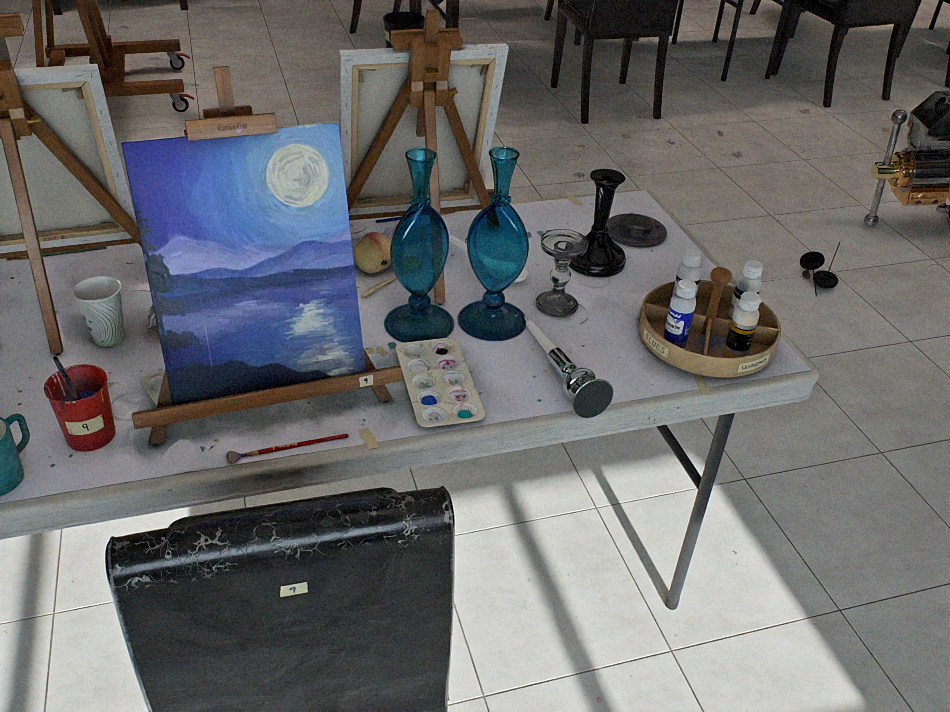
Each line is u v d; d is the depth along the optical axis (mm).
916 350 2959
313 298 1388
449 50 1555
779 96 4721
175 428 1439
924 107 3371
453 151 1822
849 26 4424
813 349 2939
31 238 1500
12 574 2092
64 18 5202
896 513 2370
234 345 1371
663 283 1847
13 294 1714
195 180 1276
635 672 1958
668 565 2198
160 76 4563
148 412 1343
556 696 1904
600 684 1931
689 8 5905
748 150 4162
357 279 1809
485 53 1615
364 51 1565
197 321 1341
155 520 2240
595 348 1659
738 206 3714
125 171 3722
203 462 1381
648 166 3979
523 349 1647
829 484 2445
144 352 1591
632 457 2495
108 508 1339
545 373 1594
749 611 2100
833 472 2483
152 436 1393
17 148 1460
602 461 2478
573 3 4259
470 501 2337
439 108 1720
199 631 1064
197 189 1281
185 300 1325
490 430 1471
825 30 5656
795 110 4576
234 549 984
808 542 2277
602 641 2017
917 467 2514
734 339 1580
